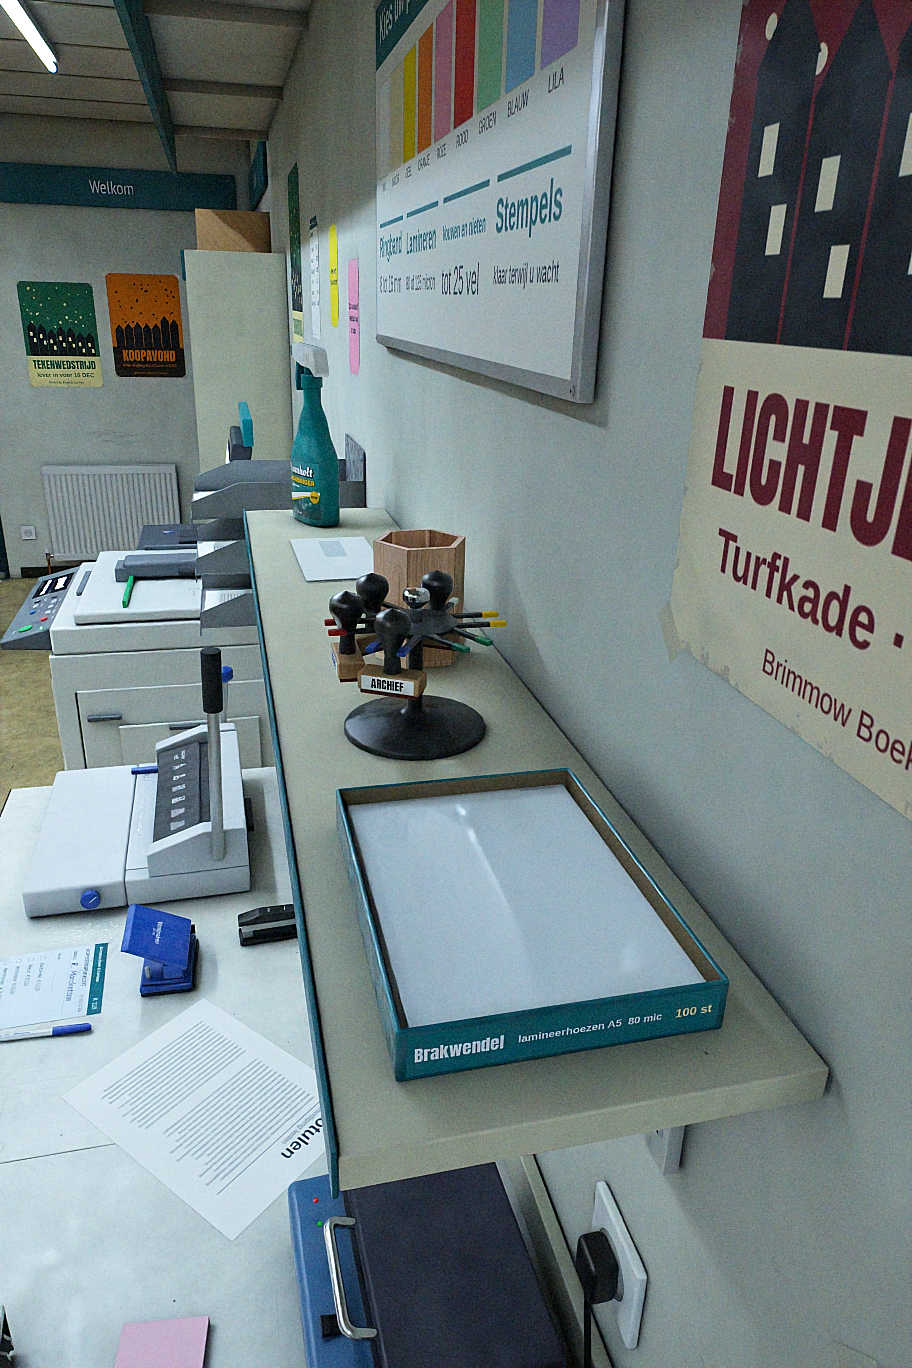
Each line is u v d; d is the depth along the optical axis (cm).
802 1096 44.6
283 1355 82.4
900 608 37.9
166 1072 111.9
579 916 51.6
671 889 57.6
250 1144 102.8
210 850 141.2
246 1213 95.0
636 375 60.7
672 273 55.0
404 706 78.6
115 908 141.5
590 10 60.0
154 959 122.0
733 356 48.9
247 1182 98.4
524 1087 42.8
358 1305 78.7
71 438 580.5
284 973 128.9
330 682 87.1
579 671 74.4
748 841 50.9
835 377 40.9
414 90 110.7
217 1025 119.4
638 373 60.4
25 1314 85.1
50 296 548.7
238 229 409.3
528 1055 44.1
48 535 598.9
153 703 228.9
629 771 66.0
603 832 59.8
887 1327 41.9
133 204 539.5
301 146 258.5
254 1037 117.6
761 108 45.0
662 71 54.6
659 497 58.6
